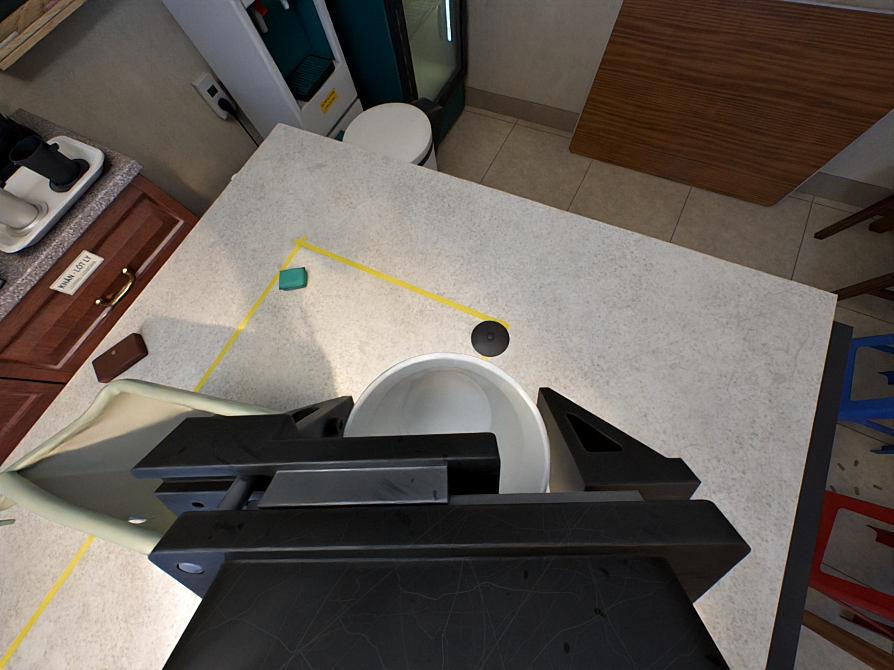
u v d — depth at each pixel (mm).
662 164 1371
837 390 442
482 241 588
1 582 501
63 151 648
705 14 976
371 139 899
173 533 52
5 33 677
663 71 1129
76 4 717
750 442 432
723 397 454
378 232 625
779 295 489
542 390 117
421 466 63
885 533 918
